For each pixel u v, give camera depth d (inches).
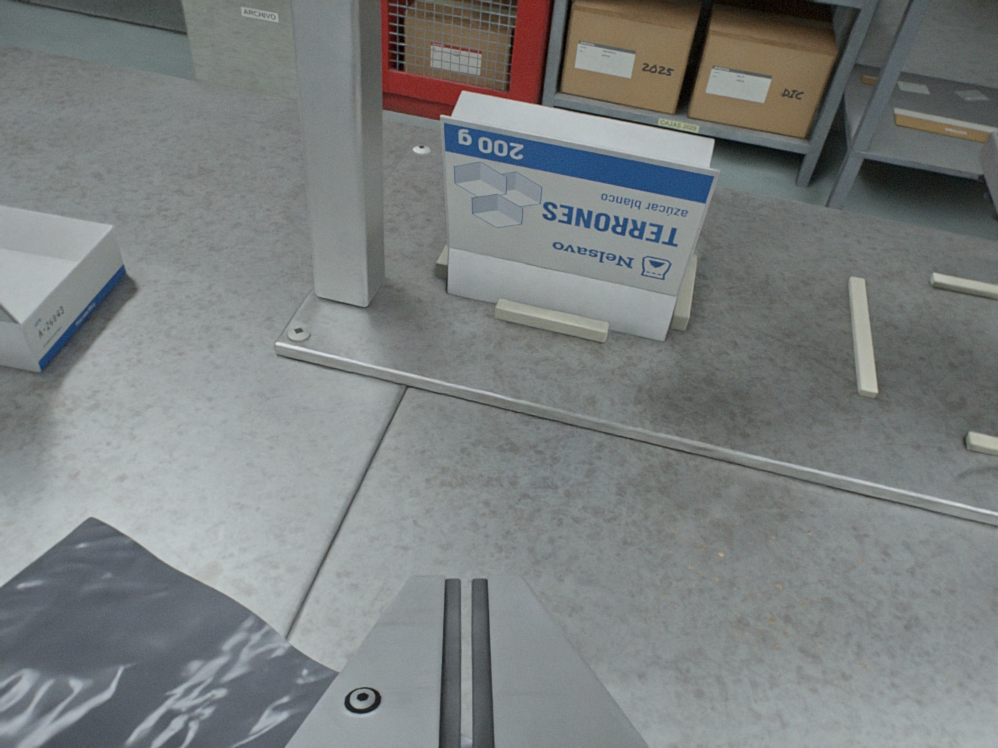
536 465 15.11
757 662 12.67
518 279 17.25
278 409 15.57
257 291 17.98
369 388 16.16
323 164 15.22
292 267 18.69
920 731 12.10
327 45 13.66
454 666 3.44
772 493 15.10
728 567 13.87
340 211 15.83
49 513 13.52
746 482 15.24
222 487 14.18
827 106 84.27
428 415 15.78
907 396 16.82
